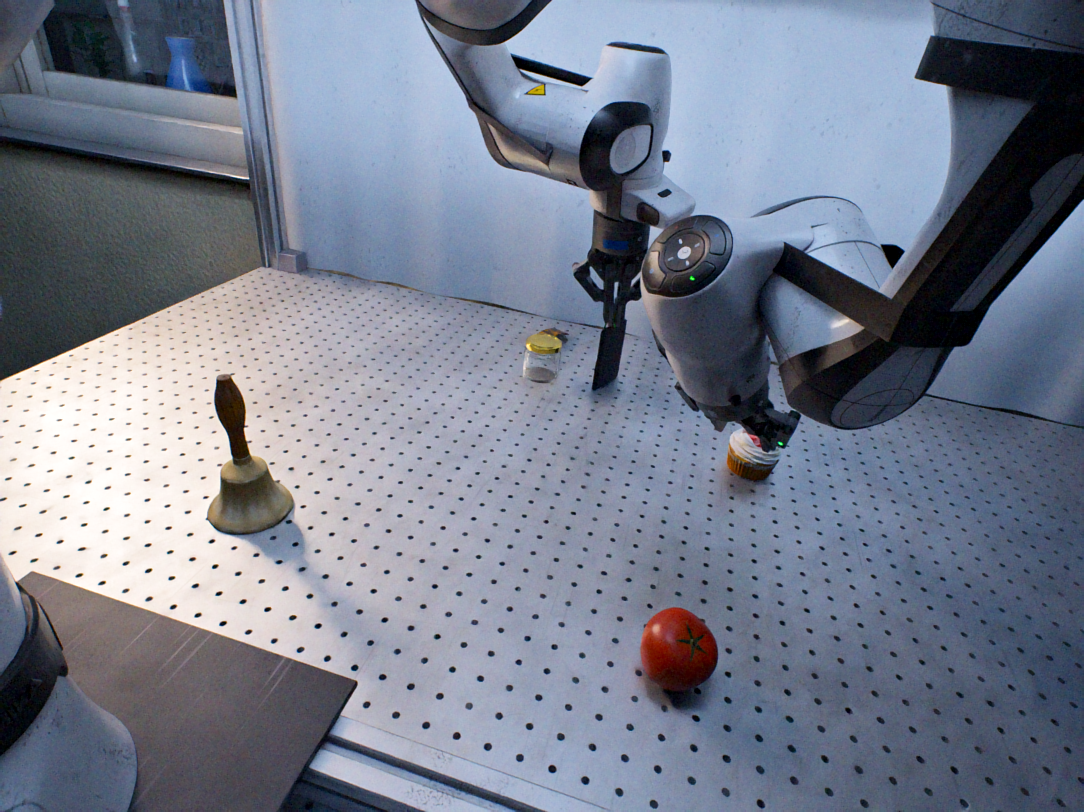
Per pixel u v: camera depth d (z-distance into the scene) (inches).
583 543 25.63
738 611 23.34
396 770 15.91
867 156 35.40
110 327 65.67
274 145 44.53
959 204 12.50
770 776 18.09
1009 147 11.43
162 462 27.30
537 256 43.73
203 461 27.64
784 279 17.55
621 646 21.45
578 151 24.28
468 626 21.52
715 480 30.35
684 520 27.53
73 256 62.13
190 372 33.99
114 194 57.15
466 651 20.65
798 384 16.63
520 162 26.92
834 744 19.15
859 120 34.78
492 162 41.65
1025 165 11.37
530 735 18.41
